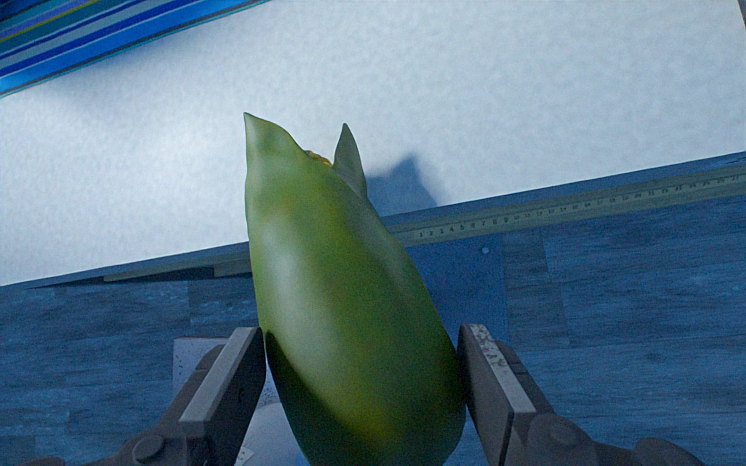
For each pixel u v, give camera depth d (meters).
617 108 0.142
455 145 0.157
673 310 0.846
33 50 0.234
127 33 0.214
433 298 0.982
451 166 0.157
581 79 0.146
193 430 0.070
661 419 0.832
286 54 0.185
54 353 1.338
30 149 0.228
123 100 0.211
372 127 0.168
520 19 0.155
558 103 0.148
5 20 0.245
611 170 0.140
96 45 0.219
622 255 0.884
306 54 0.181
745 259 0.819
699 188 0.691
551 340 0.907
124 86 0.212
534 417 0.070
